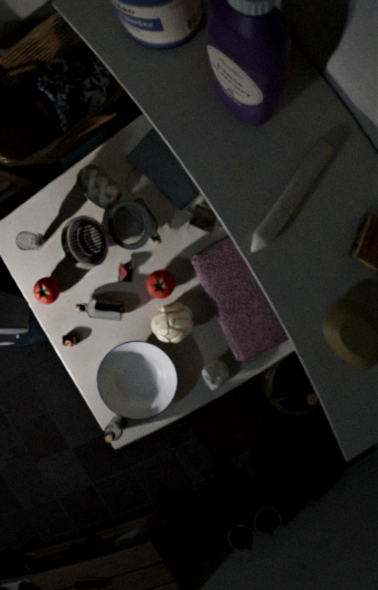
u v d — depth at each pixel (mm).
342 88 361
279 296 412
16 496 1996
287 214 393
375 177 363
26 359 1980
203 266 846
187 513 1646
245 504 1454
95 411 974
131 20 412
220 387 858
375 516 938
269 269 417
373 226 343
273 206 403
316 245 395
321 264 392
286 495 1462
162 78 464
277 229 398
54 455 1918
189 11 389
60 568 1420
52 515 1915
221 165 439
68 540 1877
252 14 222
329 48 332
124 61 482
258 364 825
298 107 399
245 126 426
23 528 1978
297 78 398
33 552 1791
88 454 1850
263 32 236
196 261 853
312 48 368
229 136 434
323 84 385
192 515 1636
